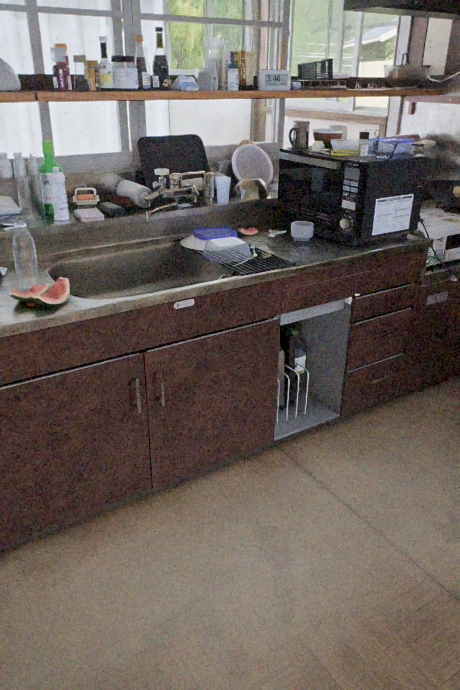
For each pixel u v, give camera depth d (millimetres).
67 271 2072
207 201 2473
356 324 2349
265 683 1499
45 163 2155
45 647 1587
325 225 2344
